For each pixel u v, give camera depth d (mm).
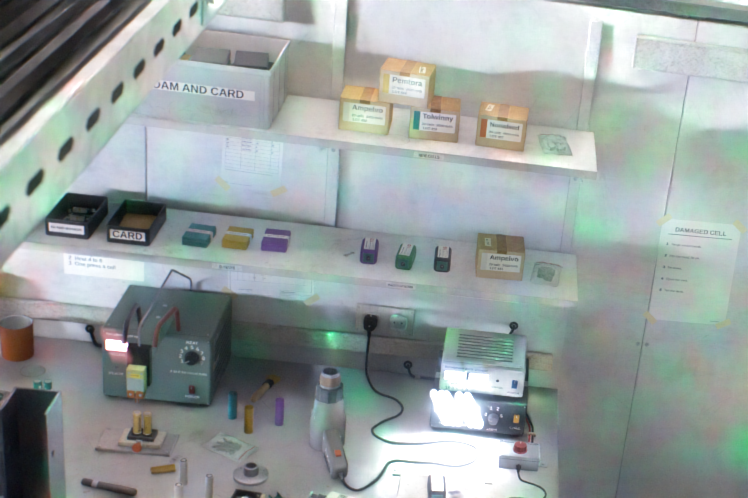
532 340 3559
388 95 3056
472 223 3431
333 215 3388
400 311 3487
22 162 684
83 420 3173
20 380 3284
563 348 3610
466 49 3226
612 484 3817
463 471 3219
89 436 3120
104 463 3037
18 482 1368
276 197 3371
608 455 3772
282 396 3394
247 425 3213
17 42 933
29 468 1373
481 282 3247
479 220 3428
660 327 3597
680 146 3367
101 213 3218
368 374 3552
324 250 3275
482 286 3228
